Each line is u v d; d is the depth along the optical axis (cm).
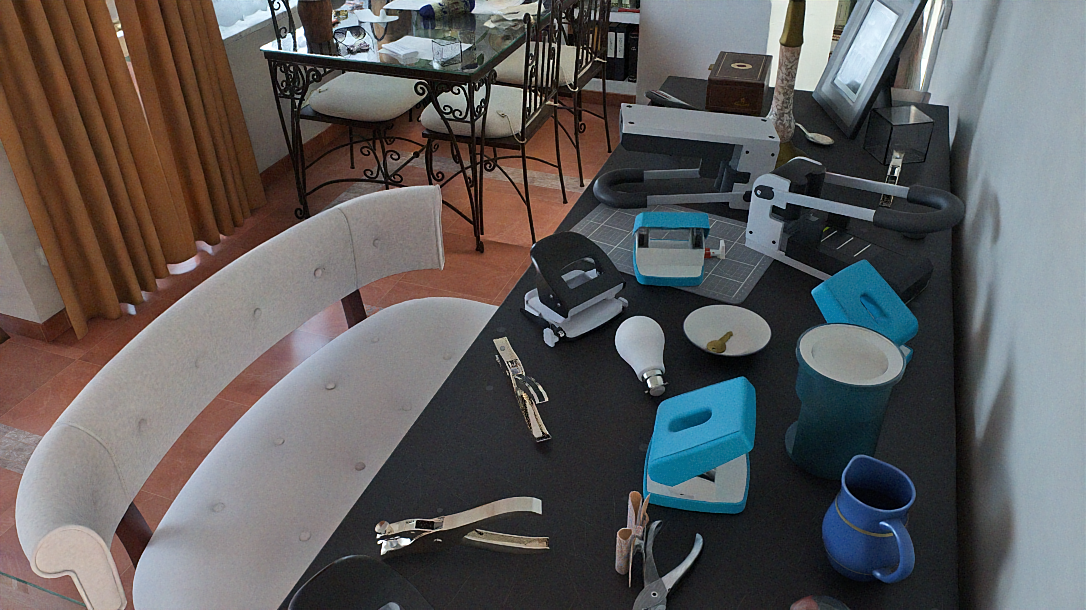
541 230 356.9
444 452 93.2
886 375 82.5
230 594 156.5
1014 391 80.9
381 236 225.6
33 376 283.3
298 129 342.5
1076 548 56.1
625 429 95.6
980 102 142.8
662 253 119.6
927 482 88.2
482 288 321.5
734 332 108.8
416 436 95.4
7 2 245.4
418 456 92.8
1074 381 63.5
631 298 117.0
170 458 250.3
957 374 112.9
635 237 130.1
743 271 121.6
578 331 109.1
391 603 74.1
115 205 299.5
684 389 101.1
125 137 296.5
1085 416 59.6
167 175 319.5
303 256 208.2
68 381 280.8
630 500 80.7
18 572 217.6
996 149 117.9
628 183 145.7
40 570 133.1
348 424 191.2
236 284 193.4
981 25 162.5
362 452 185.0
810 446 87.6
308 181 399.3
